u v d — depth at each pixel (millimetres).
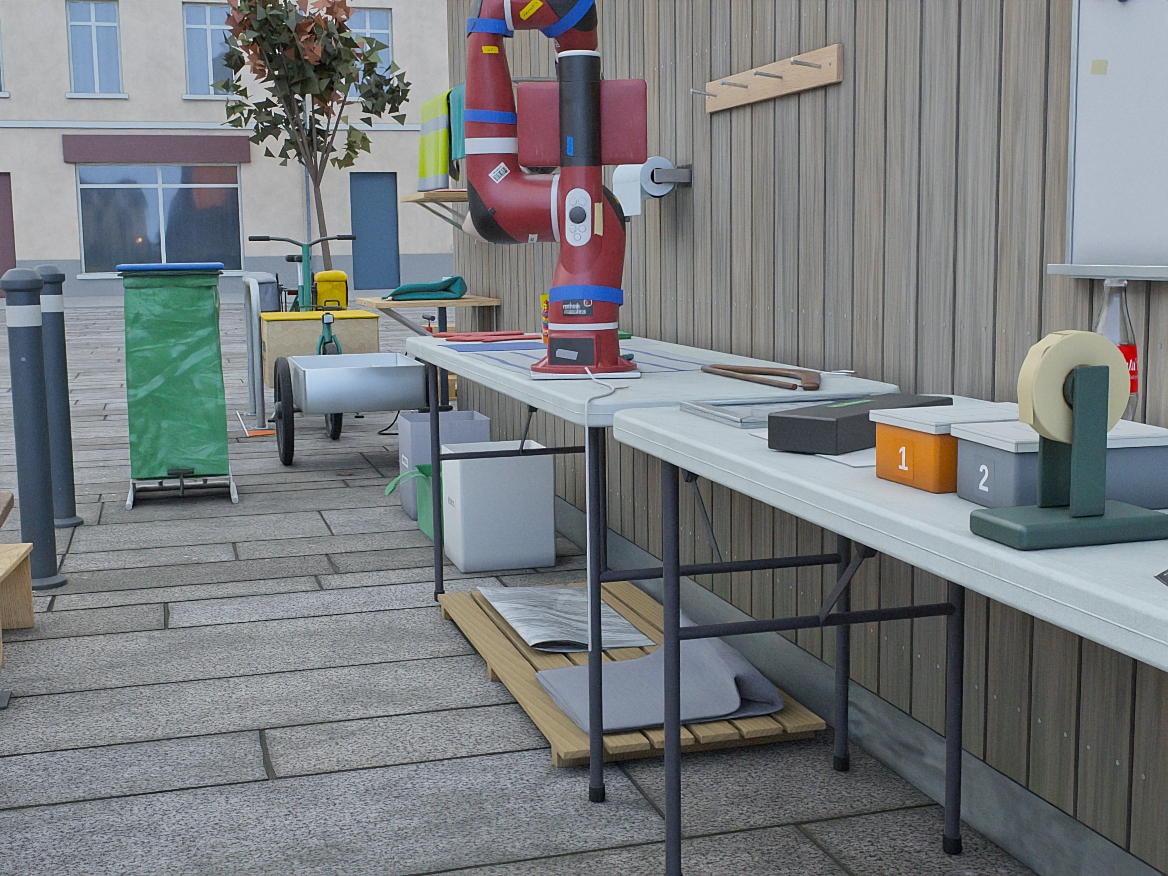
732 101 3280
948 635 2320
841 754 2725
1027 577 1156
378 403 6384
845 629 2694
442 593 4069
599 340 2772
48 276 5126
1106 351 1223
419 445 5239
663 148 3784
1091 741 2122
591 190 2763
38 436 4252
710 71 3440
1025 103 2202
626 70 4046
